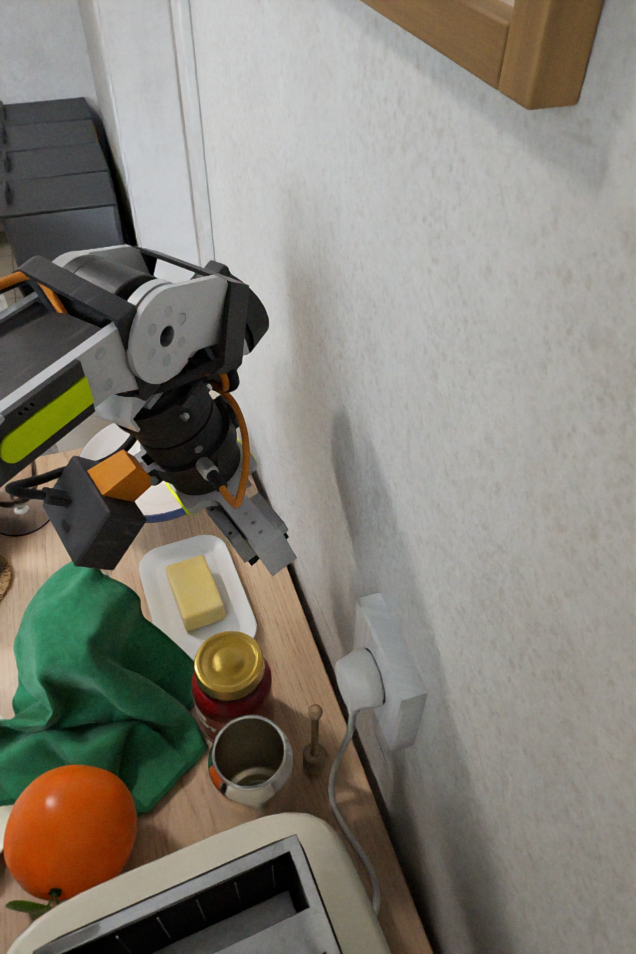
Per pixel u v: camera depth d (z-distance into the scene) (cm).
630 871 26.5
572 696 27.7
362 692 48.0
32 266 35.5
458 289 29.2
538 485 26.7
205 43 64.9
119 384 36.4
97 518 44.4
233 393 97.9
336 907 40.5
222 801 53.2
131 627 66.6
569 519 25.2
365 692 48.0
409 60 28.8
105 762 60.5
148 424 42.1
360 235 38.5
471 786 41.2
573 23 18.3
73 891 50.8
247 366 82.2
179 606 72.0
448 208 28.5
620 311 20.3
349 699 48.3
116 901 40.5
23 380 32.0
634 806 25.3
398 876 57.8
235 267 75.5
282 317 60.1
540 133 21.9
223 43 58.4
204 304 39.3
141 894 40.8
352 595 58.4
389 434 41.1
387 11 26.1
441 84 26.9
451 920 51.7
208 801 61.7
